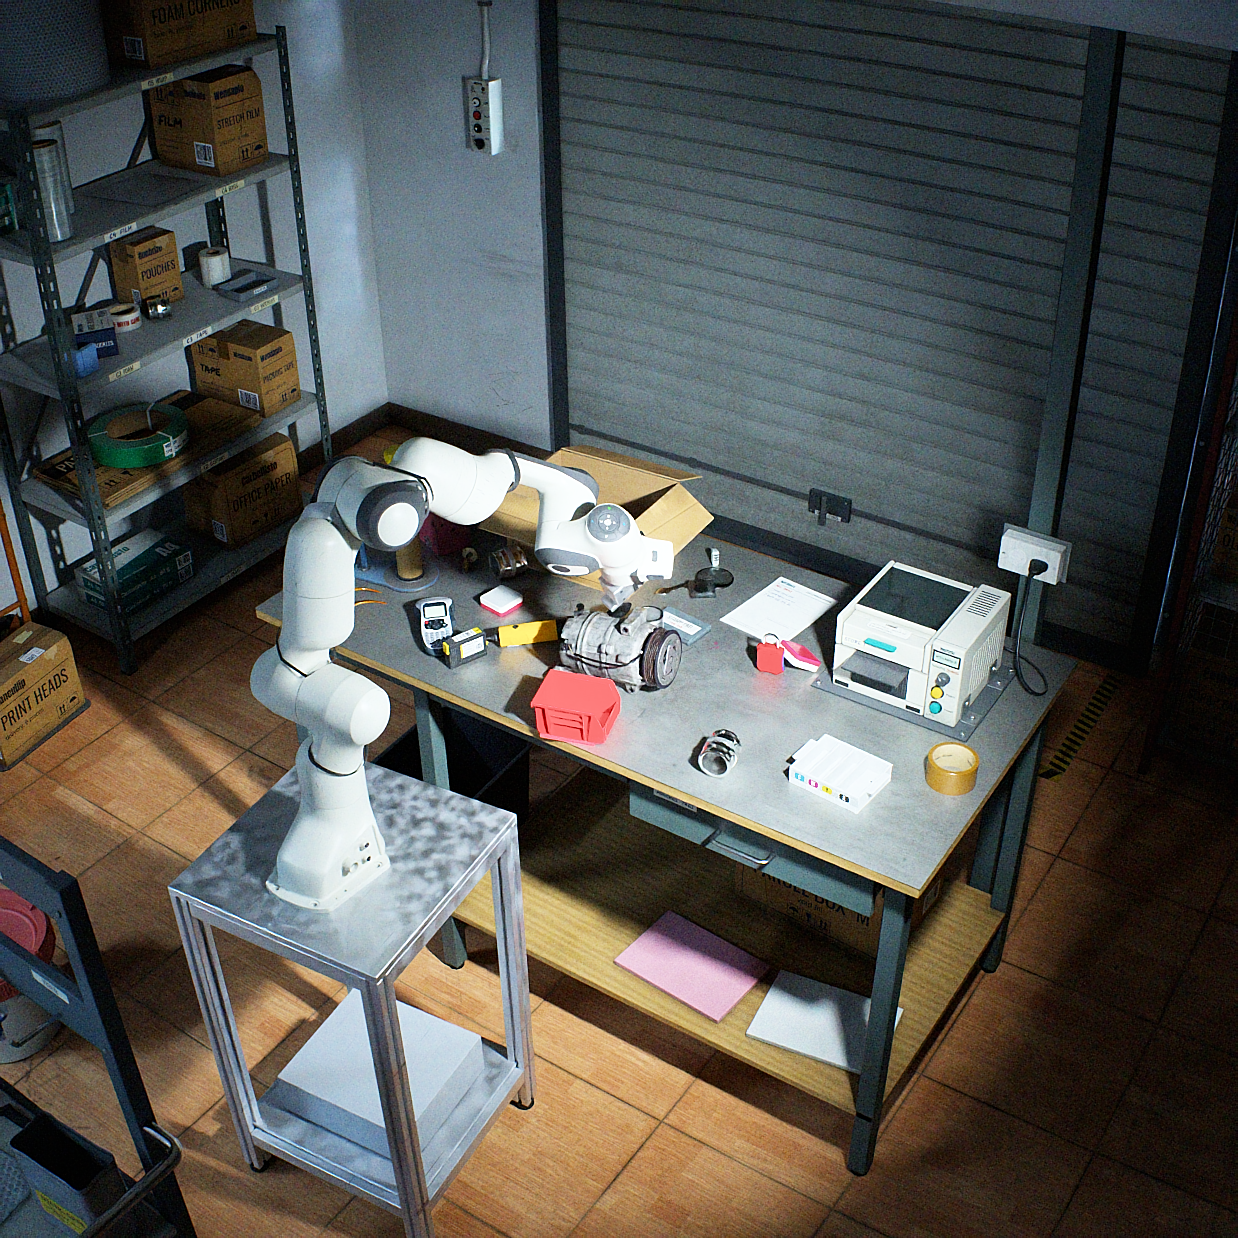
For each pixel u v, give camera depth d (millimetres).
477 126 4702
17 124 3458
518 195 4843
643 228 4577
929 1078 3111
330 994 3337
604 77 4381
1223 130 3417
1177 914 3486
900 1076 2876
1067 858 3663
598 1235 2809
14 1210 1924
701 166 4352
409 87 4884
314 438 5380
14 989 3027
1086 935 3442
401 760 3547
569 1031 3244
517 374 5221
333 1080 2824
